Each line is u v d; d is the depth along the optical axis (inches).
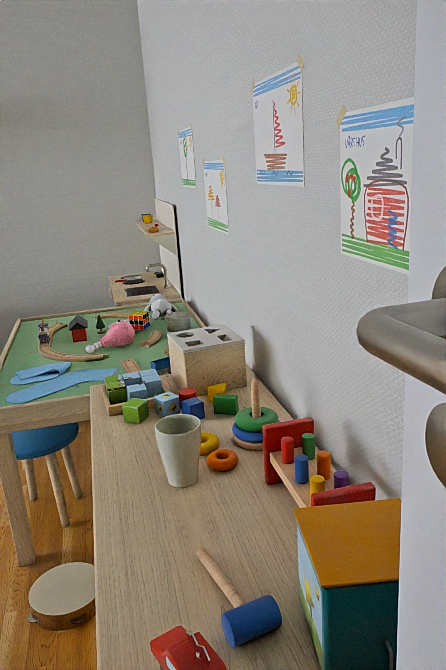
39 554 66.75
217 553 31.72
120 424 48.62
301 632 26.06
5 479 61.40
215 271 73.76
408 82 25.92
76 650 52.98
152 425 48.01
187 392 50.39
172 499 37.16
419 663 14.48
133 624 27.20
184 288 102.64
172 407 49.33
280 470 35.17
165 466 38.27
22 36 111.63
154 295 94.24
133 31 115.95
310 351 43.07
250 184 52.89
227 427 46.69
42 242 123.09
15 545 63.83
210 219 72.26
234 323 66.96
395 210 28.36
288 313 47.00
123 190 124.05
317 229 38.62
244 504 36.07
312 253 40.08
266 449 37.16
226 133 59.02
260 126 47.55
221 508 35.82
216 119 62.46
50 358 74.49
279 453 36.99
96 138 119.88
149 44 105.42
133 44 116.61
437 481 12.53
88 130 119.09
